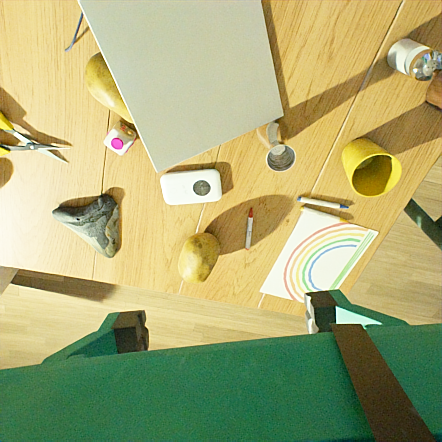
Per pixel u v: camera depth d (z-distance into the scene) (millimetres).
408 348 95
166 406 83
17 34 486
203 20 448
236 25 465
